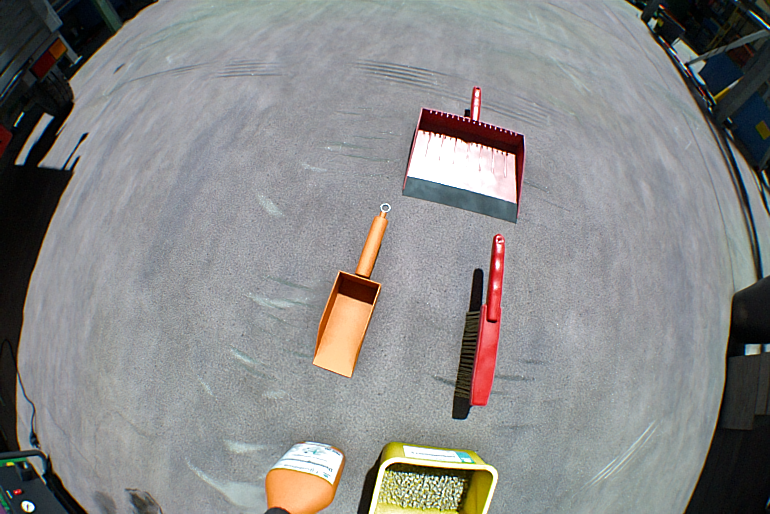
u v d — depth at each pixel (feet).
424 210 1.745
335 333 1.529
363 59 2.210
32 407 1.155
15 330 1.380
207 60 2.358
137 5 4.672
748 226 1.893
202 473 1.257
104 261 1.645
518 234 1.708
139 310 1.543
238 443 1.338
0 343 1.281
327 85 2.092
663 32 3.782
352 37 2.350
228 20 2.717
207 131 1.976
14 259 1.654
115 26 3.478
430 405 1.428
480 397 1.257
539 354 1.498
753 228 1.897
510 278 1.627
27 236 1.751
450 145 1.884
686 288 1.605
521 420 1.390
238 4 2.931
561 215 1.757
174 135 1.990
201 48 2.483
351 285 1.604
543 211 1.761
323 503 0.855
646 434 1.285
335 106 2.009
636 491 1.141
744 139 2.645
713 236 1.779
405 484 1.286
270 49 2.328
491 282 1.389
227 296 1.585
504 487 1.269
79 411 1.264
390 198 1.766
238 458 1.309
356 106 2.007
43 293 1.541
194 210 1.754
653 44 3.479
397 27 2.426
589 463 1.272
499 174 1.820
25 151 2.441
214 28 2.665
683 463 1.136
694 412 1.274
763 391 0.716
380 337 1.532
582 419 1.368
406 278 1.624
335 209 1.744
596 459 1.275
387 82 2.100
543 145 1.936
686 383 1.366
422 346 1.519
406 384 1.461
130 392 1.373
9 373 1.195
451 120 1.852
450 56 2.252
